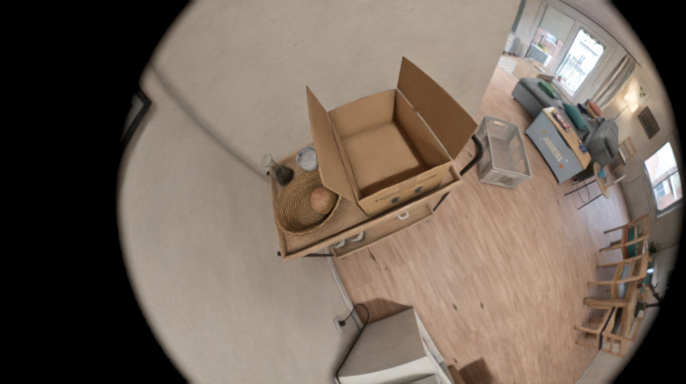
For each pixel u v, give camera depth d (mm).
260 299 323
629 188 1048
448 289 1016
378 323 873
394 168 555
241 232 382
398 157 571
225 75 198
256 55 225
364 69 472
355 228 456
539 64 1818
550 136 1199
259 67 264
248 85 285
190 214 177
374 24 322
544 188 1295
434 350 784
